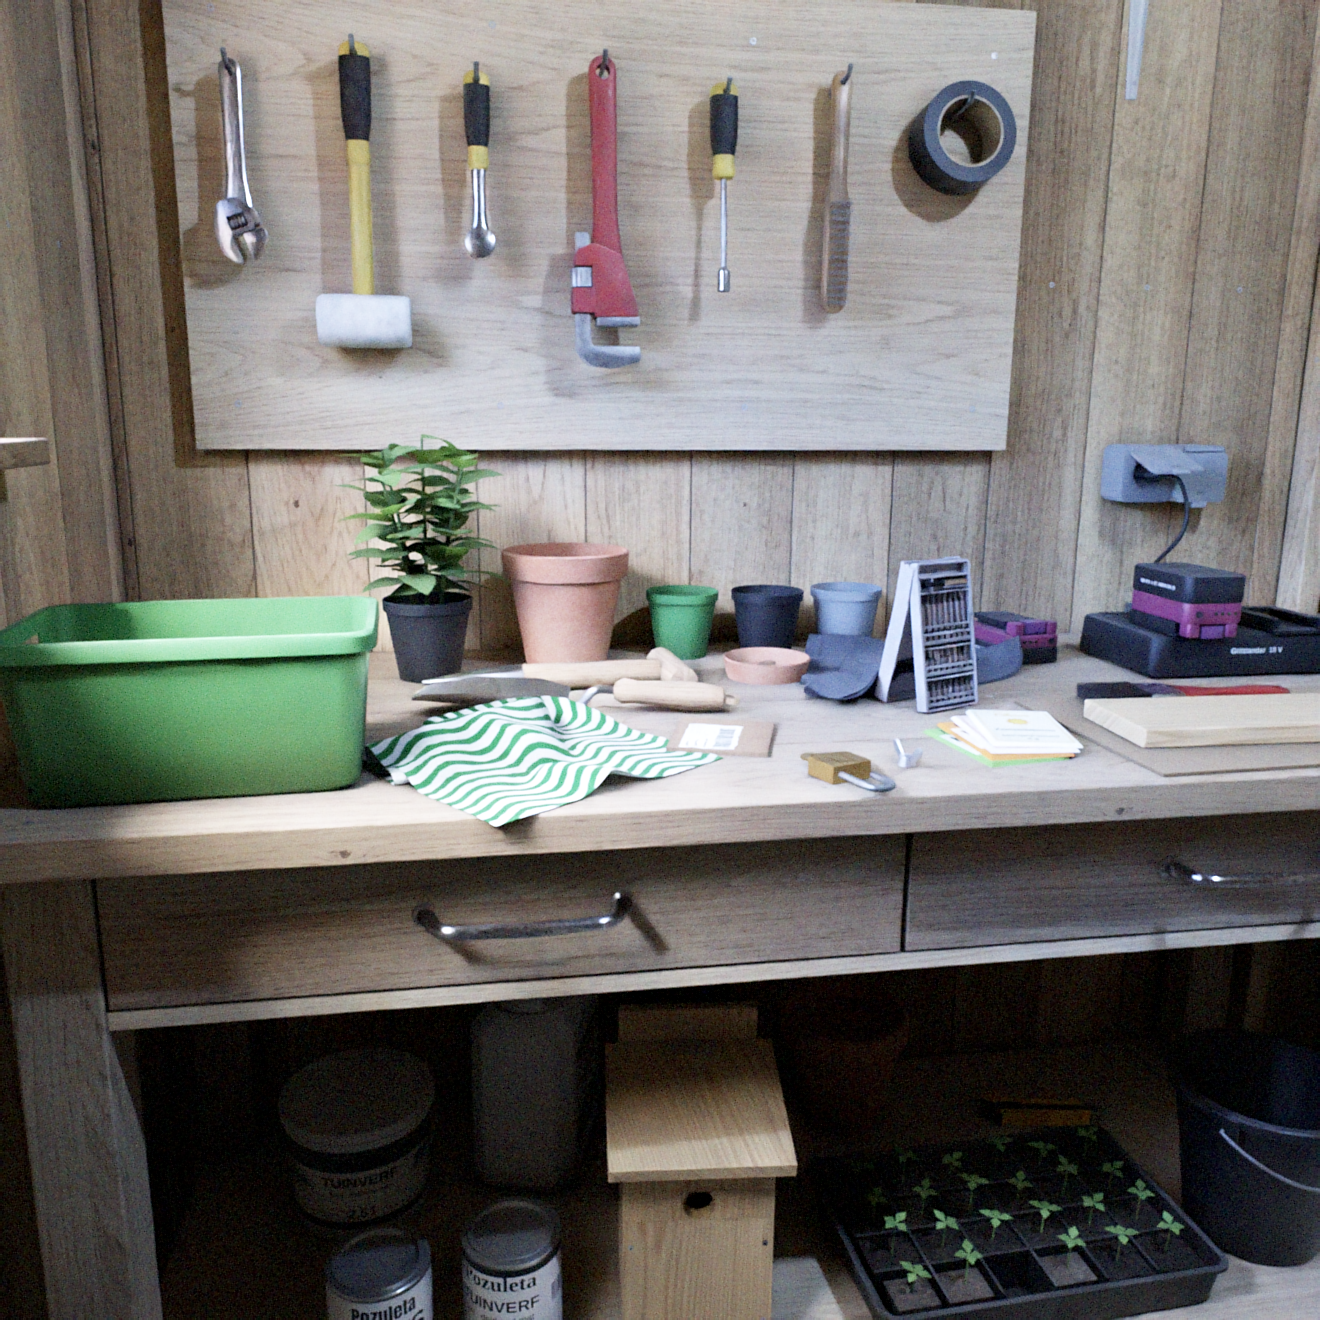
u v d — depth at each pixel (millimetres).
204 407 1302
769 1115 1130
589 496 1426
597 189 1282
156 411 1322
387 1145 1275
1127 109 1436
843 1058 1433
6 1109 976
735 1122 1122
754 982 1609
